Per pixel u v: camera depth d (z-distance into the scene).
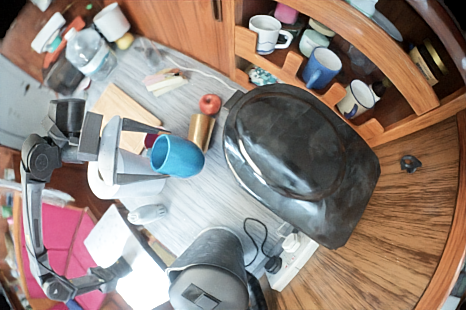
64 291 0.140
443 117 0.106
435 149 0.125
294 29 0.342
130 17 0.494
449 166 0.086
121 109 0.538
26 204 0.093
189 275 0.222
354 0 0.114
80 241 0.904
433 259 0.061
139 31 0.605
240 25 0.313
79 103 0.176
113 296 1.231
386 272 0.124
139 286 0.472
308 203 0.207
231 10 0.265
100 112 0.539
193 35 0.438
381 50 0.144
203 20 0.347
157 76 0.485
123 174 0.255
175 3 0.311
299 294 0.250
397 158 0.227
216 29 0.362
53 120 0.141
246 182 0.211
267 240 0.498
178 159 0.308
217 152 0.535
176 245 0.495
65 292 0.142
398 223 0.155
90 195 1.107
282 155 0.210
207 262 0.243
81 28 0.361
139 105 0.538
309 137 0.213
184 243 0.497
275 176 0.207
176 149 0.304
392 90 0.301
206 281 0.221
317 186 0.205
